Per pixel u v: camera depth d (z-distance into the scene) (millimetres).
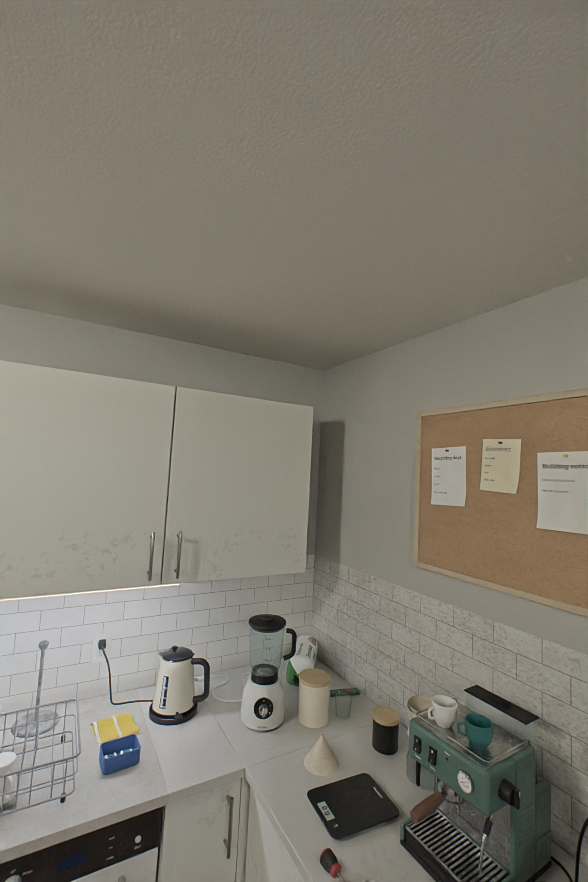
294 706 1637
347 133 697
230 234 1012
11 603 1513
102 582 1375
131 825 1136
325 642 2034
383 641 1685
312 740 1433
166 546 1486
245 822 1298
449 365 1513
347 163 763
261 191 851
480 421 1366
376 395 1859
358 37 544
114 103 662
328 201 872
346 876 952
